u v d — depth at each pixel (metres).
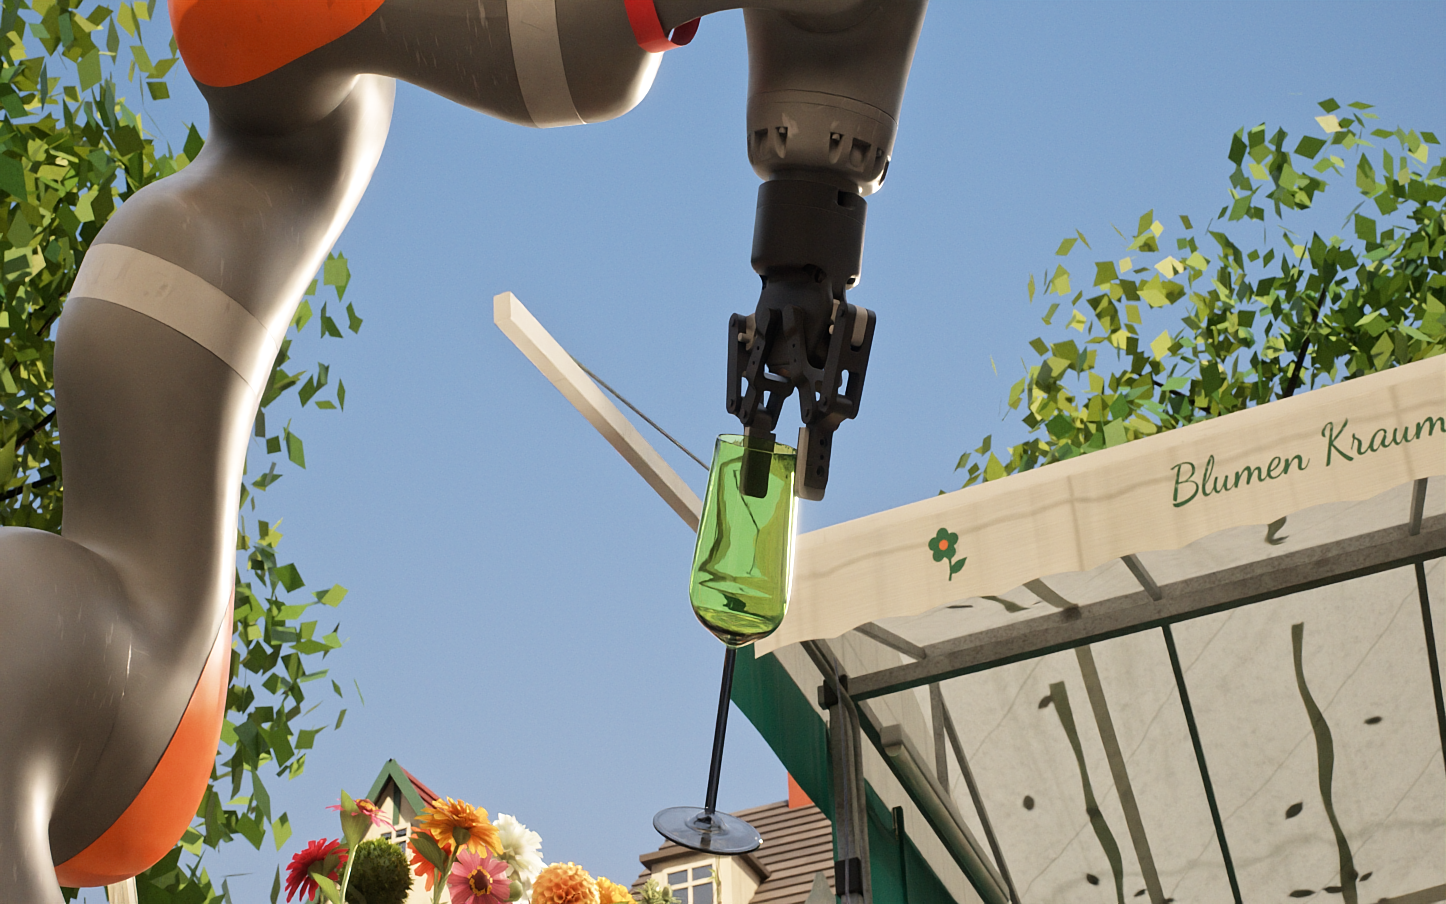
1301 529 4.774
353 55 1.151
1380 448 3.172
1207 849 6.000
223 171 1.190
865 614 3.441
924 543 3.456
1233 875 6.013
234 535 1.158
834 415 1.103
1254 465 3.251
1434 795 5.758
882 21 1.113
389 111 1.278
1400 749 5.628
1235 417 3.307
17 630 1.012
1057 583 4.849
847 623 3.451
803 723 4.426
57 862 1.068
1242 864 6.031
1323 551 5.131
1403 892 6.041
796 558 3.556
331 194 1.227
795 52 1.116
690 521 3.370
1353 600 5.268
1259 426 3.279
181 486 1.111
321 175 1.219
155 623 1.095
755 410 1.168
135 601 1.094
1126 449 3.369
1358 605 5.278
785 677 4.350
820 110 1.112
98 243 1.130
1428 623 5.256
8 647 1.005
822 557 3.534
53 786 1.019
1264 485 3.227
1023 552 3.364
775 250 1.126
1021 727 5.682
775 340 1.155
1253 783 5.757
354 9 1.131
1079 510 3.353
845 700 4.241
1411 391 3.191
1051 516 3.371
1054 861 6.063
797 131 1.116
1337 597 5.263
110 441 1.108
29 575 1.035
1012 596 4.853
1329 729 5.570
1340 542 5.122
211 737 1.143
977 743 5.770
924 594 3.410
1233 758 5.705
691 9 1.105
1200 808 5.882
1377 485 3.148
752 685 4.081
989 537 3.407
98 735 1.042
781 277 1.154
